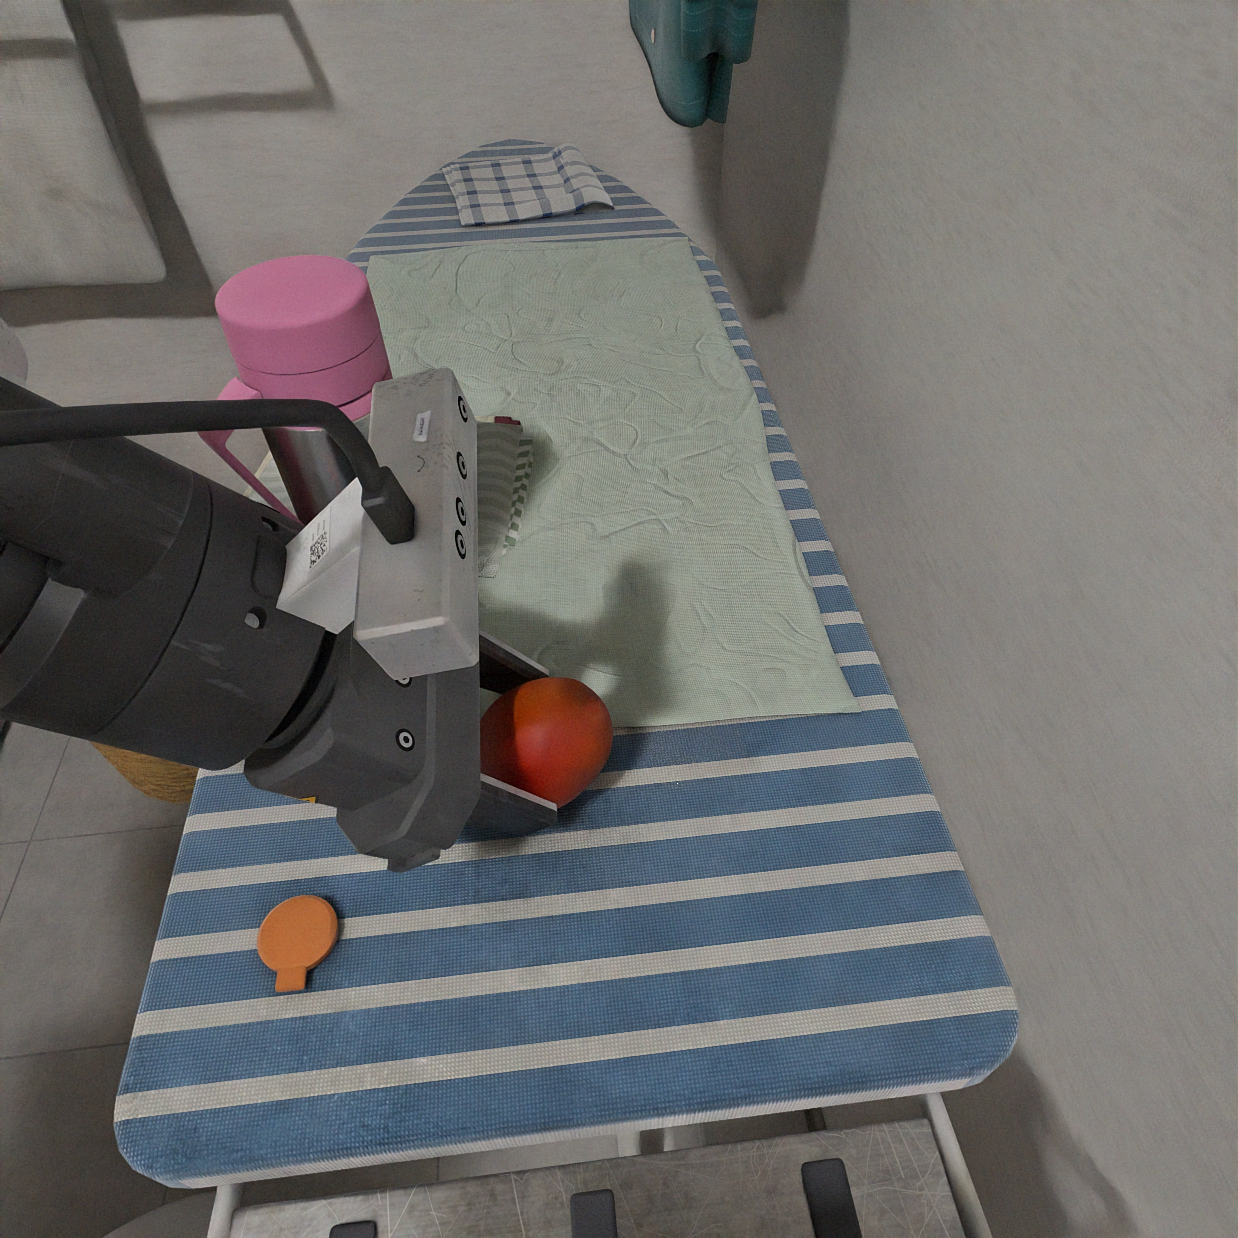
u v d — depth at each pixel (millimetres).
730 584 505
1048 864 480
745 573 511
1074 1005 466
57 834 1380
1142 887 400
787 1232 304
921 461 595
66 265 1012
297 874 388
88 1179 1061
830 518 801
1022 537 476
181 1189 1053
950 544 563
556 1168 318
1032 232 440
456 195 883
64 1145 1086
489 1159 1070
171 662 237
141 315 1165
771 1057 334
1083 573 424
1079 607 429
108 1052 1159
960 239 514
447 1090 328
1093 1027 450
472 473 257
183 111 996
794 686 454
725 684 455
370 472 203
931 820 402
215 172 1047
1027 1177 537
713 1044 337
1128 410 380
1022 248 450
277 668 257
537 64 1001
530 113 1037
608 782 418
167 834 1377
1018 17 435
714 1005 347
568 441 601
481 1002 349
